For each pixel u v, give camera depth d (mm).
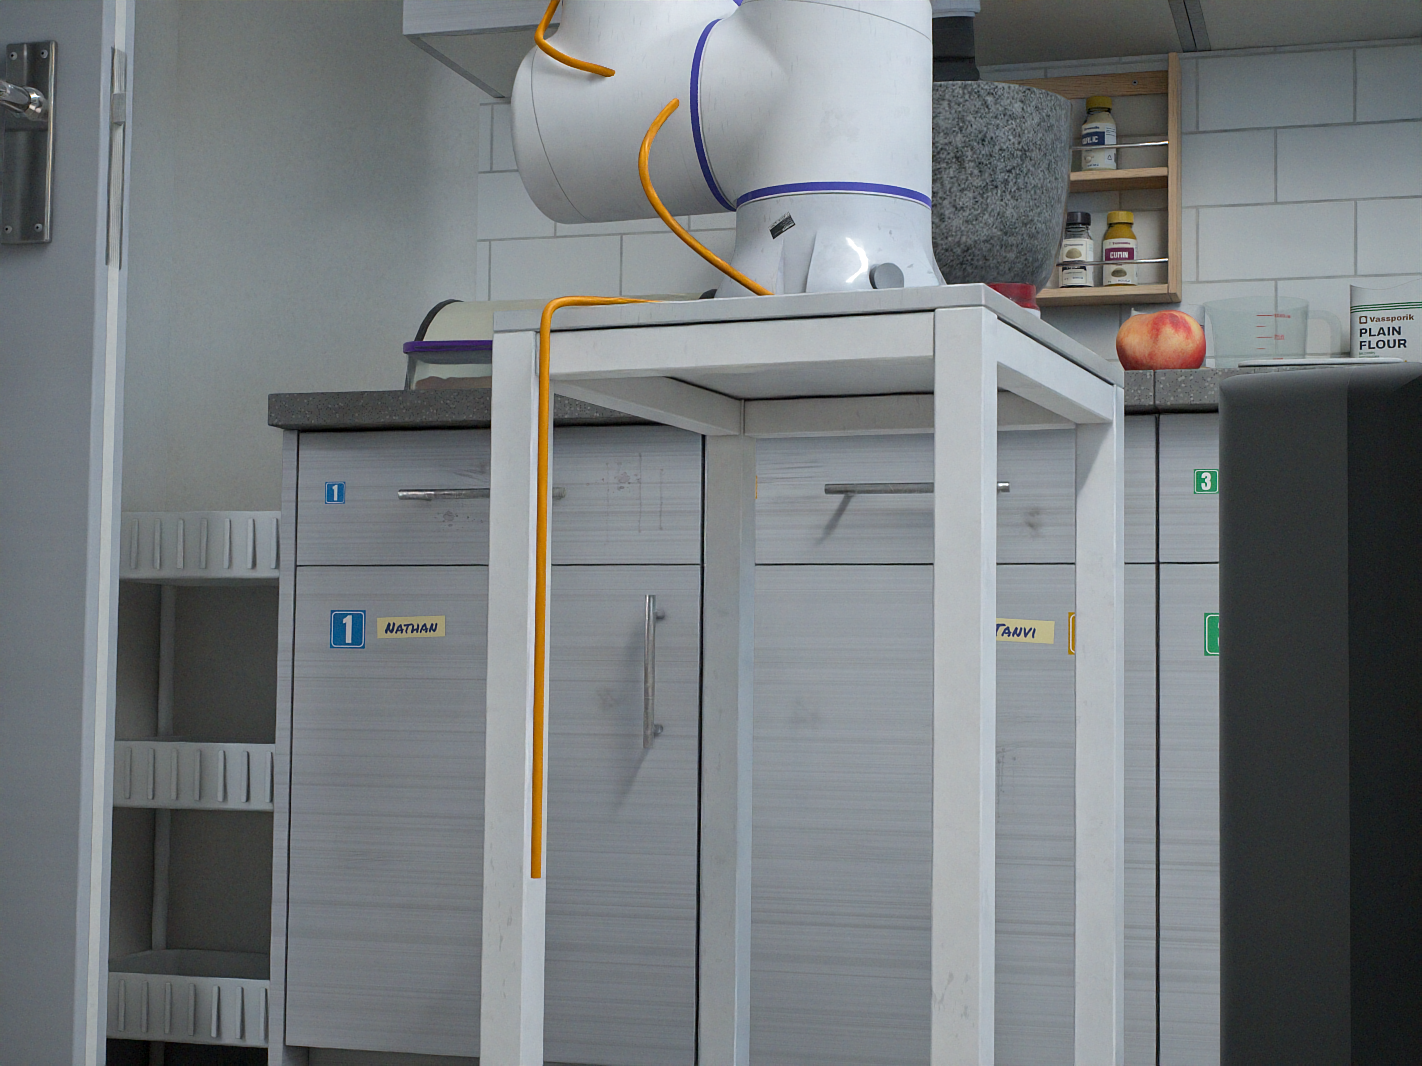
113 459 1668
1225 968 219
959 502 1522
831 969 2419
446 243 3252
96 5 1662
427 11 2919
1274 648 217
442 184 3259
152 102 3326
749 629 2050
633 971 2482
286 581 2631
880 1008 2401
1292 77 2918
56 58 1664
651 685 2452
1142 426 2361
